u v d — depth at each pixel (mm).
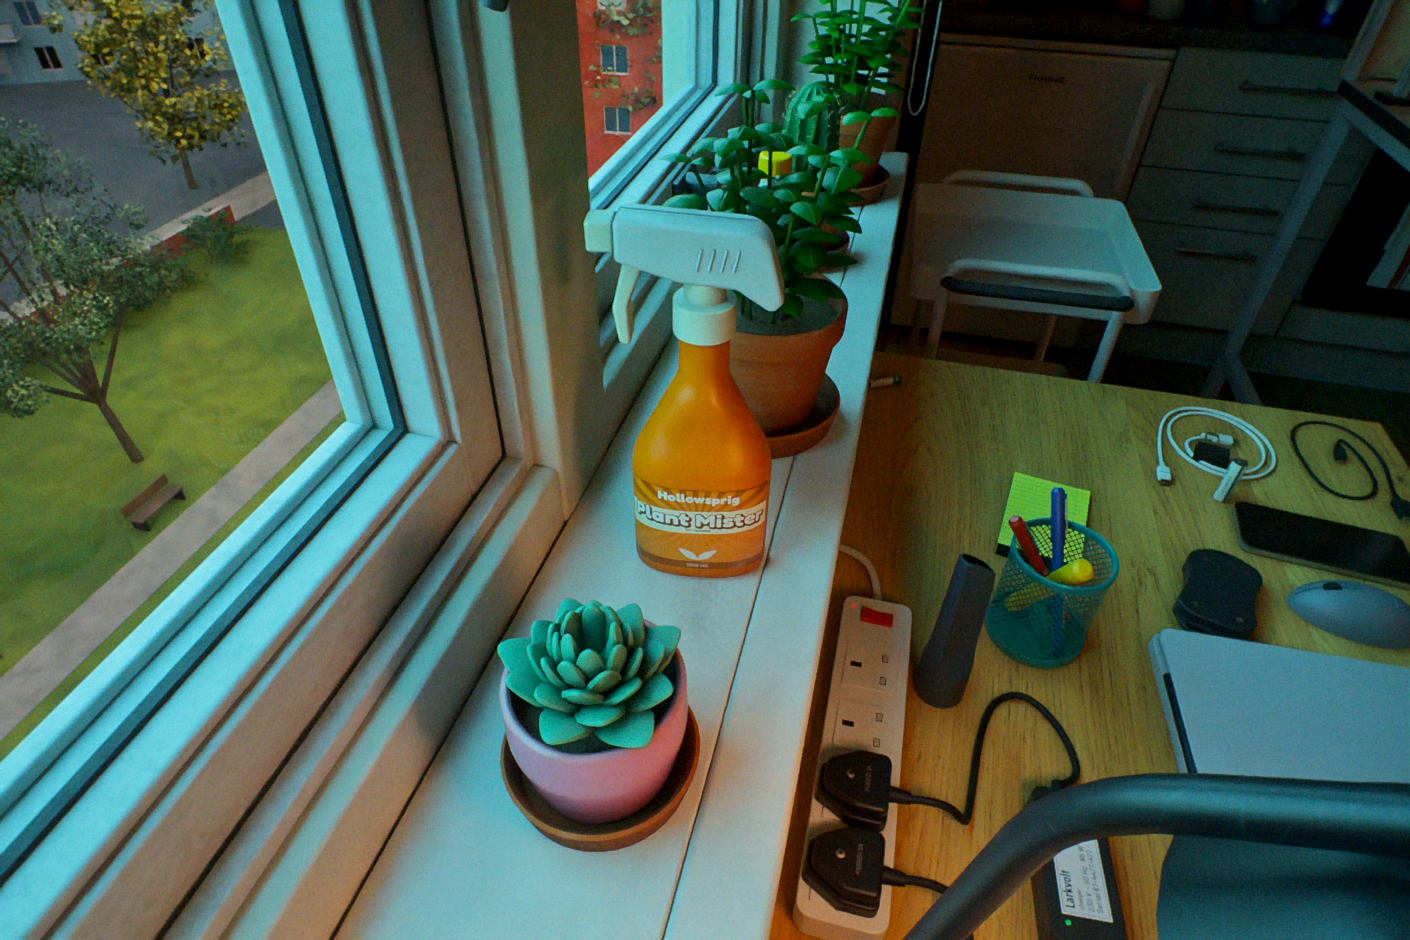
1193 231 2207
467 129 391
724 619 492
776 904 542
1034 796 574
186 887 311
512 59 378
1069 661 693
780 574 521
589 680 347
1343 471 907
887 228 941
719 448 456
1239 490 878
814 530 553
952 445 930
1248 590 738
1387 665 676
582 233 495
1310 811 173
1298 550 796
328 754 358
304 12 328
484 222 419
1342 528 822
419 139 376
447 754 420
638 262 398
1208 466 906
